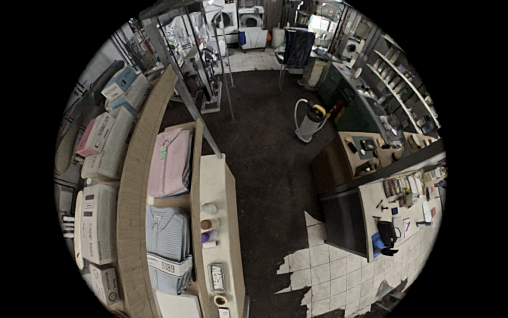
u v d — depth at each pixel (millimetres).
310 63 1994
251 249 1621
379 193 911
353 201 1039
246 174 1960
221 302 692
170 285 287
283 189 1870
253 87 2610
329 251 1544
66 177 926
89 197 149
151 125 250
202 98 2560
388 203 872
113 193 189
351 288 1290
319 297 1311
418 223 716
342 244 1174
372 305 1078
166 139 526
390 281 1176
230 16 2302
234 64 3031
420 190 842
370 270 1344
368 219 848
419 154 374
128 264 137
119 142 217
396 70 755
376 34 785
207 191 981
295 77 2749
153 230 370
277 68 2900
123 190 166
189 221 441
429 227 1340
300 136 1987
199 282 361
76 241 692
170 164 477
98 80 951
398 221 779
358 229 944
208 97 2182
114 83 182
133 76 242
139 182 209
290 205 1793
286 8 2553
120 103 235
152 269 317
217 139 2177
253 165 2002
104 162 177
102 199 158
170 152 492
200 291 346
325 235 1626
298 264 1519
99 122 157
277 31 2758
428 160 340
